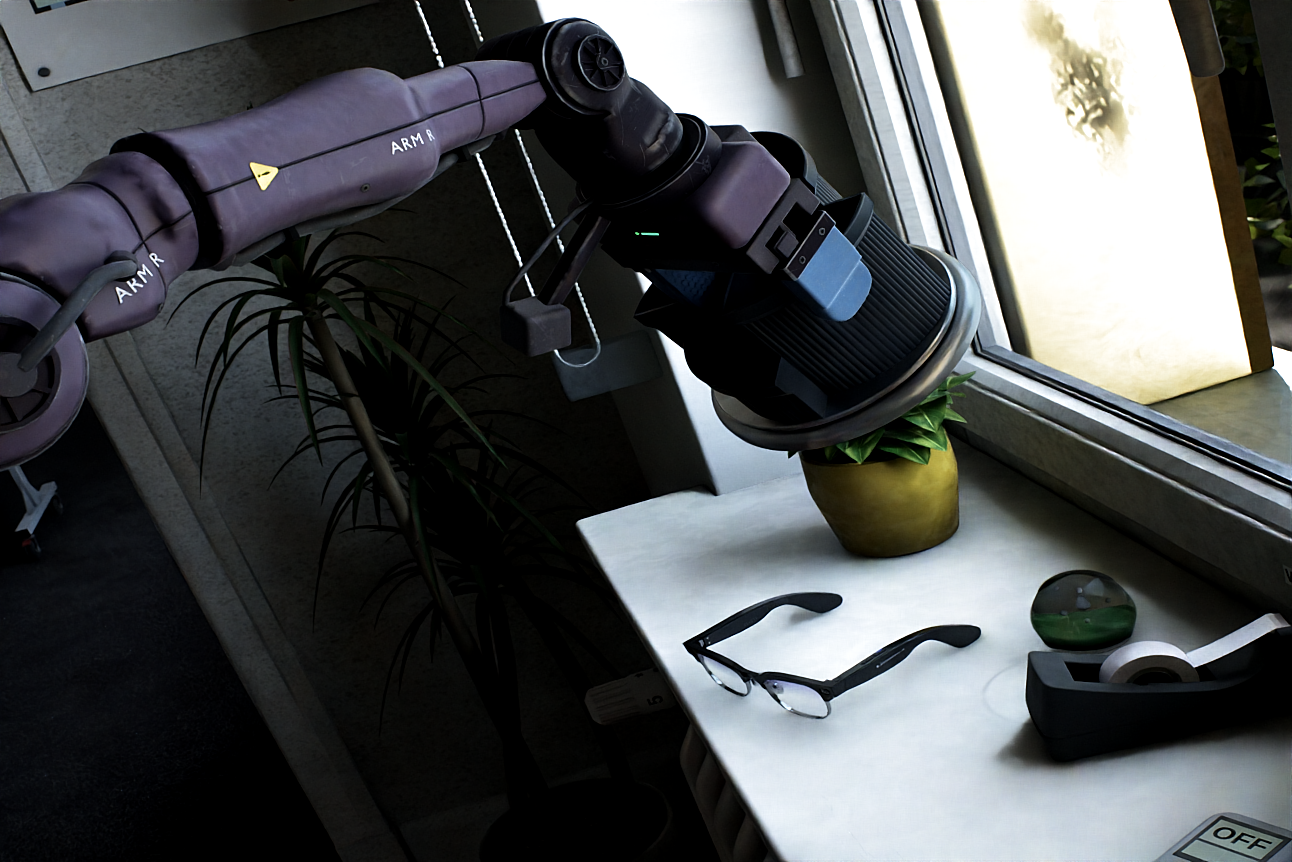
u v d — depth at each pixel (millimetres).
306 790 2085
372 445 1557
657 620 1212
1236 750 844
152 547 4240
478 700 2104
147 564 4095
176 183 461
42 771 2930
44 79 1694
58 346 422
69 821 2689
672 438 1603
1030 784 863
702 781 1287
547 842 1908
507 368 1945
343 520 1970
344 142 512
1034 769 877
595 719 1397
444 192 1849
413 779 2127
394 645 2048
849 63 1244
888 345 747
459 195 1854
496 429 1971
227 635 1974
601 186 645
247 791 2646
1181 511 998
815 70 1340
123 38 1697
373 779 2114
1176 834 784
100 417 1853
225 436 1897
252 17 1719
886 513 1189
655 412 1646
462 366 1931
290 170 496
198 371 1861
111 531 4506
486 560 1706
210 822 2563
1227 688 855
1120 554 1125
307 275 1502
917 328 751
